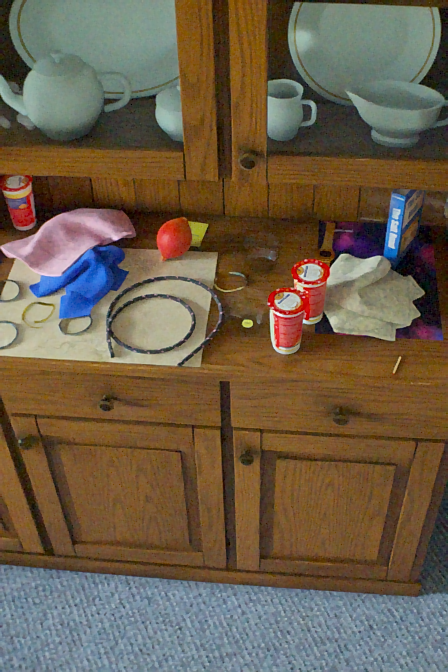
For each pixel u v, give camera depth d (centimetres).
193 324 163.4
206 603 217.5
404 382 153.8
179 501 193.7
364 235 181.7
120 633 212.3
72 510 202.4
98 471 188.4
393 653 206.8
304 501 188.9
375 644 208.6
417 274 172.9
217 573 217.6
